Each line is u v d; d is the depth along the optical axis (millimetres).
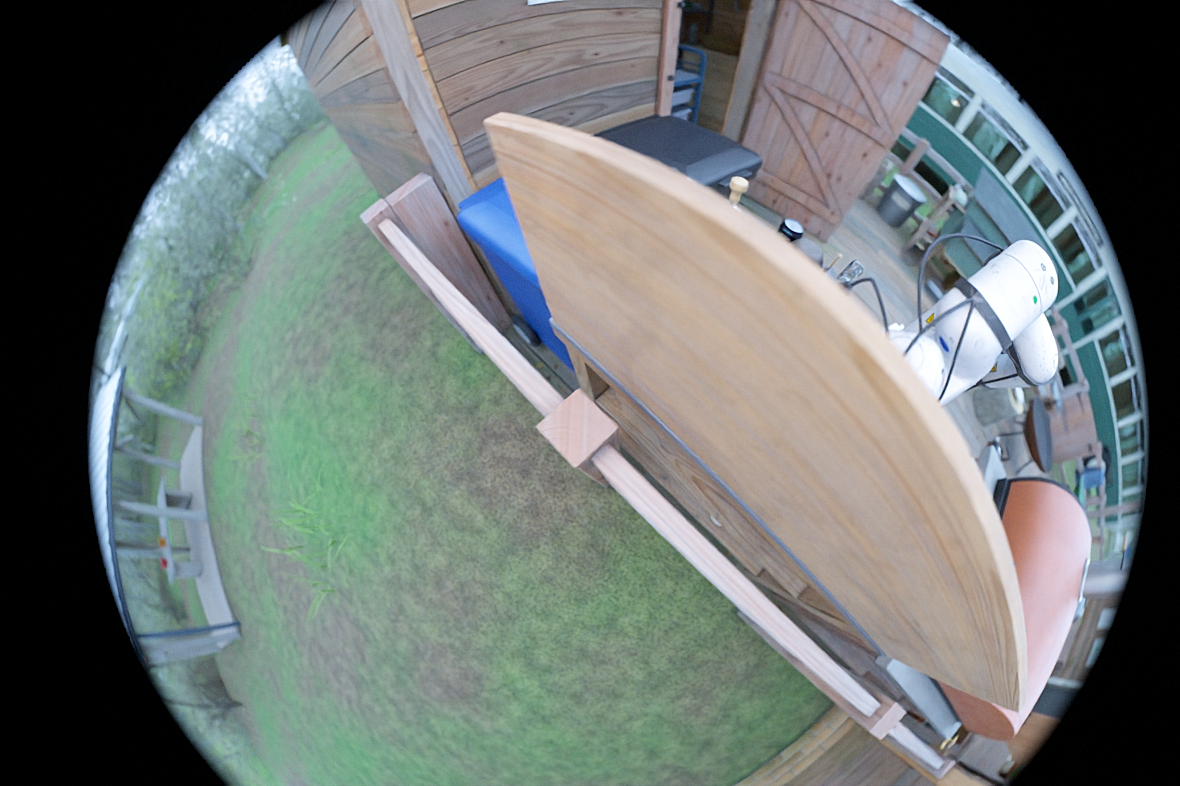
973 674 155
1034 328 128
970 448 1430
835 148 1053
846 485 235
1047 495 311
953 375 216
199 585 1433
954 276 1610
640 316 315
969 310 150
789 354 189
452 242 918
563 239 298
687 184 153
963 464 117
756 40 634
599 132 821
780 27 462
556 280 410
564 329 581
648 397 508
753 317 191
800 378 197
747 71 886
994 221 768
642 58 611
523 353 1559
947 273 1637
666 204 164
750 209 1803
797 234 539
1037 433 1141
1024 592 258
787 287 149
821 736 982
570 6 290
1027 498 386
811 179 1364
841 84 632
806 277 139
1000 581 101
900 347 214
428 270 585
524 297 992
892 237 1827
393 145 626
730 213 148
